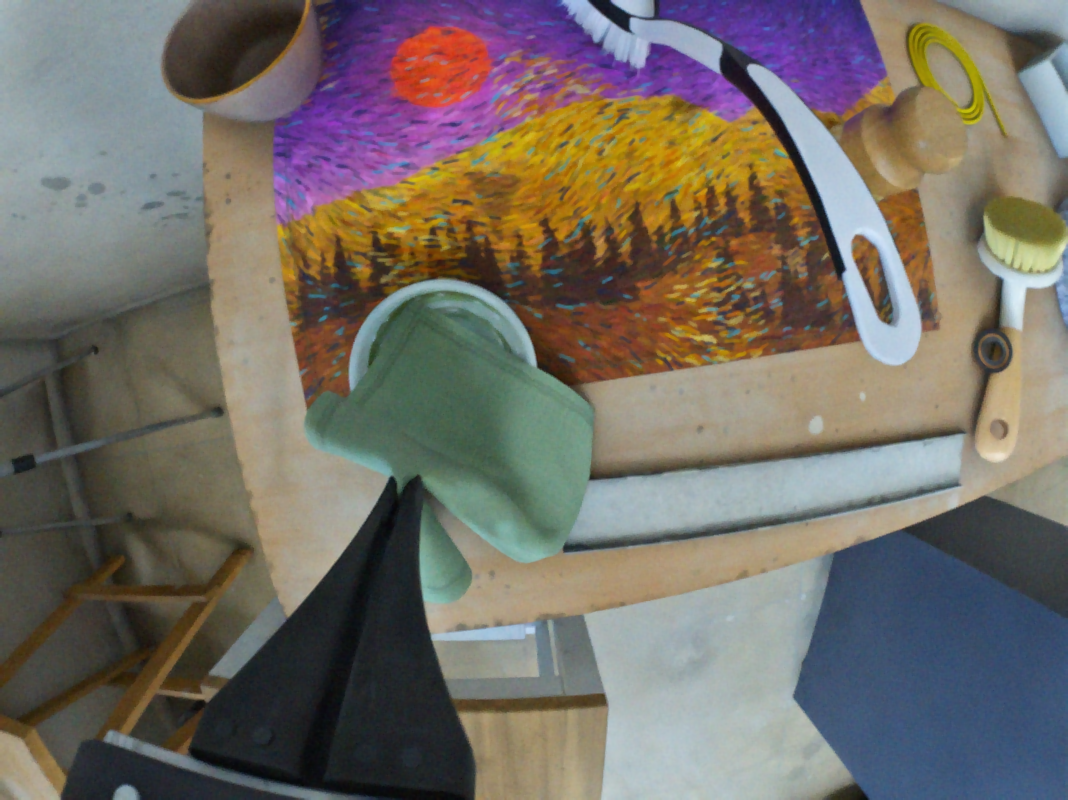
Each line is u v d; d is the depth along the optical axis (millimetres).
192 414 1059
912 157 189
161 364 1040
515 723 310
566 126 256
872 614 897
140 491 1078
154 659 691
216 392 1055
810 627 1190
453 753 76
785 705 1227
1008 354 261
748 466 278
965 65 248
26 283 554
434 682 91
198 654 1145
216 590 914
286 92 209
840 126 243
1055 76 210
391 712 83
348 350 268
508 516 217
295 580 286
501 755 314
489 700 321
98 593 865
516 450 254
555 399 253
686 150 260
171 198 504
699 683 1197
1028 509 1192
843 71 253
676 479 283
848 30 248
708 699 1206
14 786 324
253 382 269
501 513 213
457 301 253
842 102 256
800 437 285
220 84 223
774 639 1189
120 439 768
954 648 631
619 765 1229
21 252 444
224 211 255
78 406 1042
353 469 278
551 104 254
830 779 1299
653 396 278
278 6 205
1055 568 561
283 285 263
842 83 254
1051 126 249
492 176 259
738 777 1263
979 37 246
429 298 251
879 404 284
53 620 775
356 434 170
